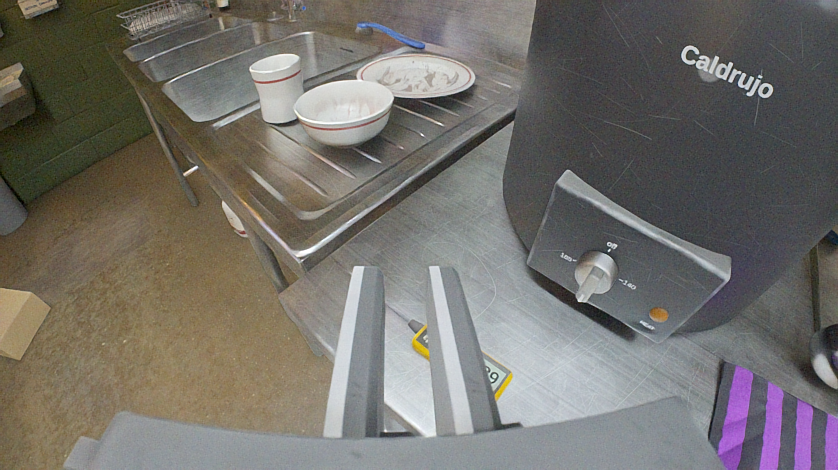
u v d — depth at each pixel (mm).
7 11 1082
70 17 1392
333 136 415
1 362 875
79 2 1392
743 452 170
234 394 993
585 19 169
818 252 331
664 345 252
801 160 118
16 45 1204
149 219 1561
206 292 1275
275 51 881
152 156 1997
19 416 756
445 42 786
